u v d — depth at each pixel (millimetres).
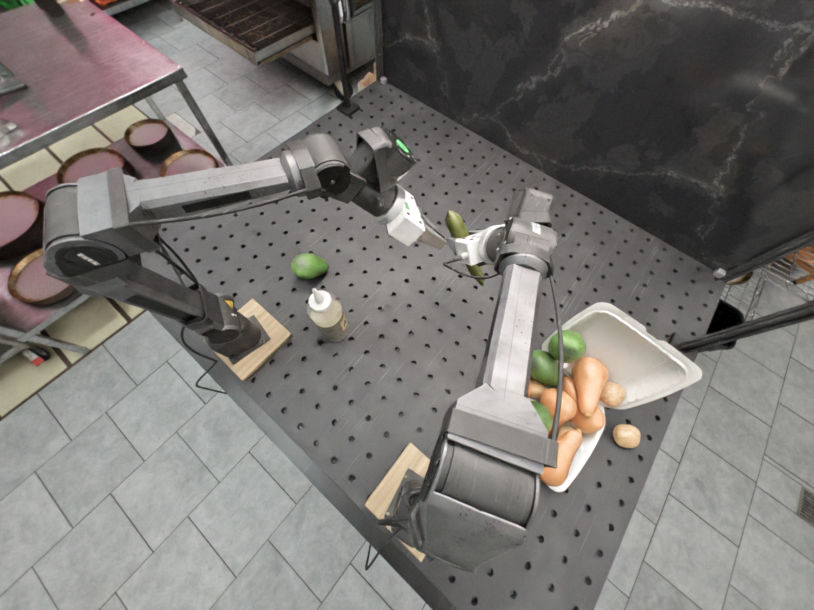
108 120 2267
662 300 815
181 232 831
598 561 576
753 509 1425
